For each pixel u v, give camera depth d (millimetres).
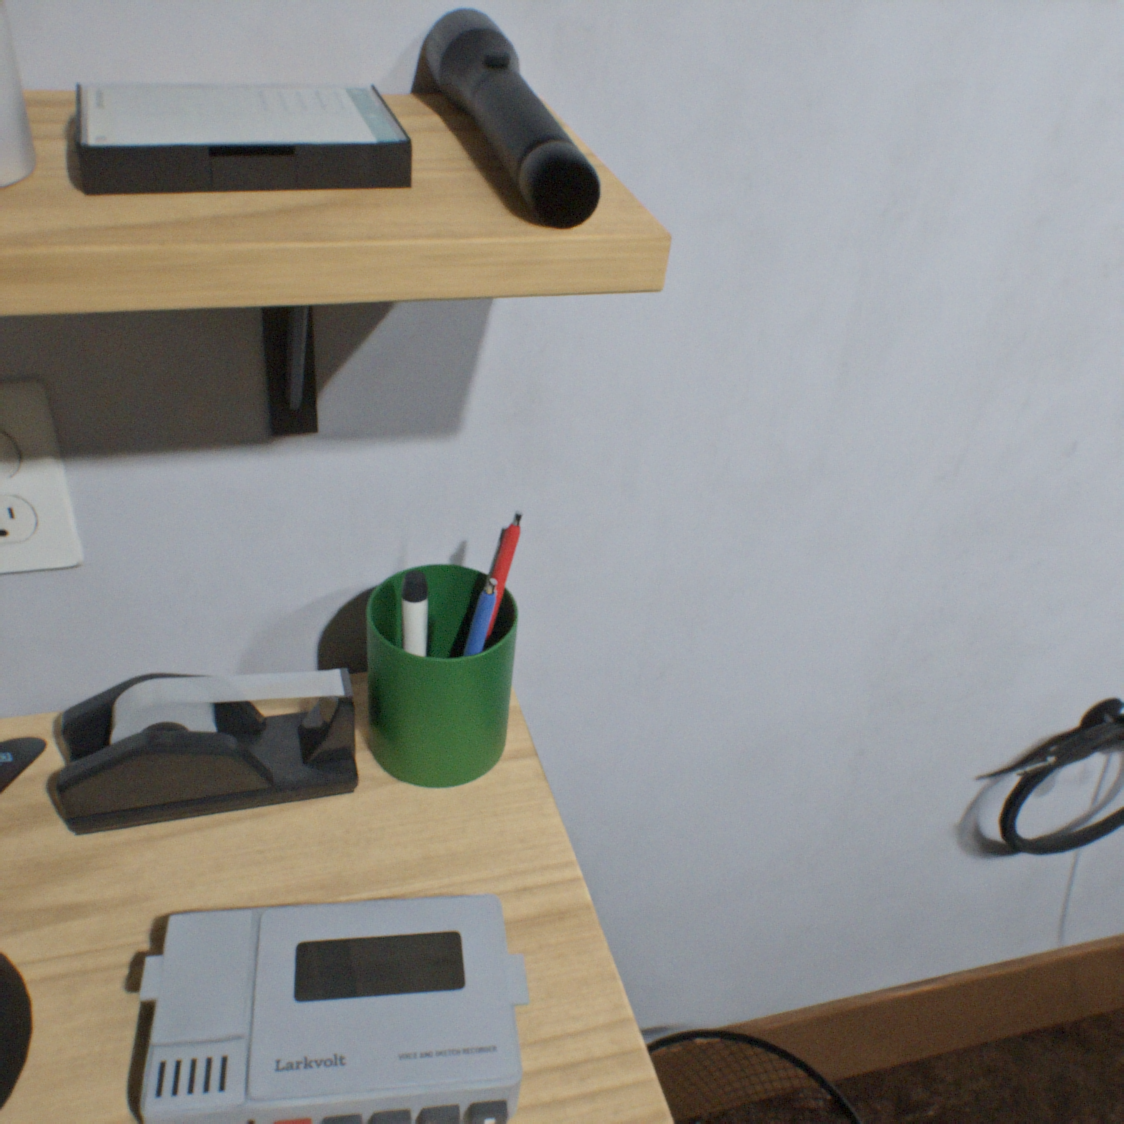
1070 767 1024
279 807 591
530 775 624
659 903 979
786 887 1022
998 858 1101
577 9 482
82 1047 480
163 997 463
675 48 505
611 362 603
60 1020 489
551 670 748
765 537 722
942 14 529
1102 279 661
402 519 633
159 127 370
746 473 682
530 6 476
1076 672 925
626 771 843
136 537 592
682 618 750
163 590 619
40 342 511
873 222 592
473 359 579
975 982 1248
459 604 624
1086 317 676
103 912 533
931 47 538
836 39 522
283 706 650
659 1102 482
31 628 611
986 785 1003
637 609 733
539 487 645
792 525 722
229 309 526
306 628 665
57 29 435
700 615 753
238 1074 441
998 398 700
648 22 494
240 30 452
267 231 348
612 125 519
